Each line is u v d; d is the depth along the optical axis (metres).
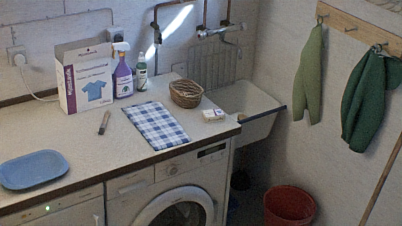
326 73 2.540
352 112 2.277
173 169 2.133
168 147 2.065
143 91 2.428
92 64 2.186
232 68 2.929
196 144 2.119
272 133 3.033
